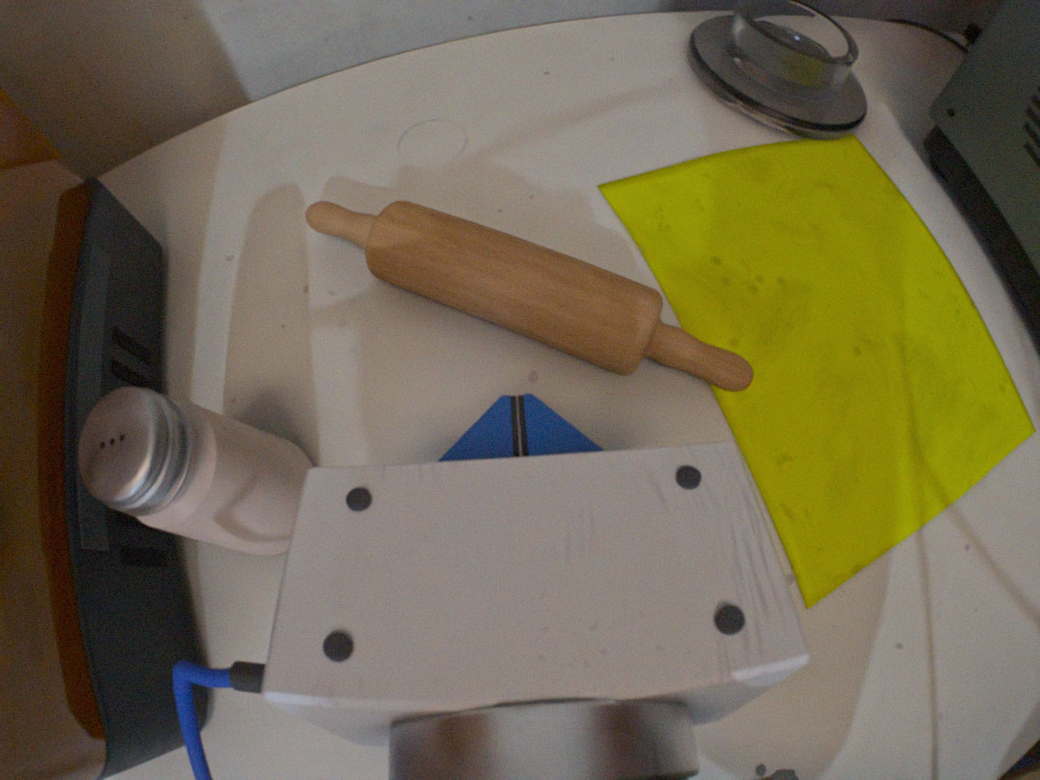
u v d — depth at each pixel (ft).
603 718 0.254
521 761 0.234
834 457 0.738
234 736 0.613
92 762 0.372
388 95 1.020
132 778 0.569
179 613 0.629
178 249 0.900
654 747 0.251
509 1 1.148
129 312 0.714
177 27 0.867
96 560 0.493
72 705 0.378
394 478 0.386
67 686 0.385
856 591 0.672
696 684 0.268
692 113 0.990
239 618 0.676
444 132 0.972
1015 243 0.772
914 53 1.157
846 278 0.844
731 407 0.770
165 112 1.069
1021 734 0.545
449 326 0.825
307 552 0.339
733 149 0.947
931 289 0.842
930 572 0.672
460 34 1.213
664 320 0.824
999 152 0.714
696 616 0.297
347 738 0.370
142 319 0.753
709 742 0.611
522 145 0.954
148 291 0.788
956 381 0.775
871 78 1.079
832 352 0.794
